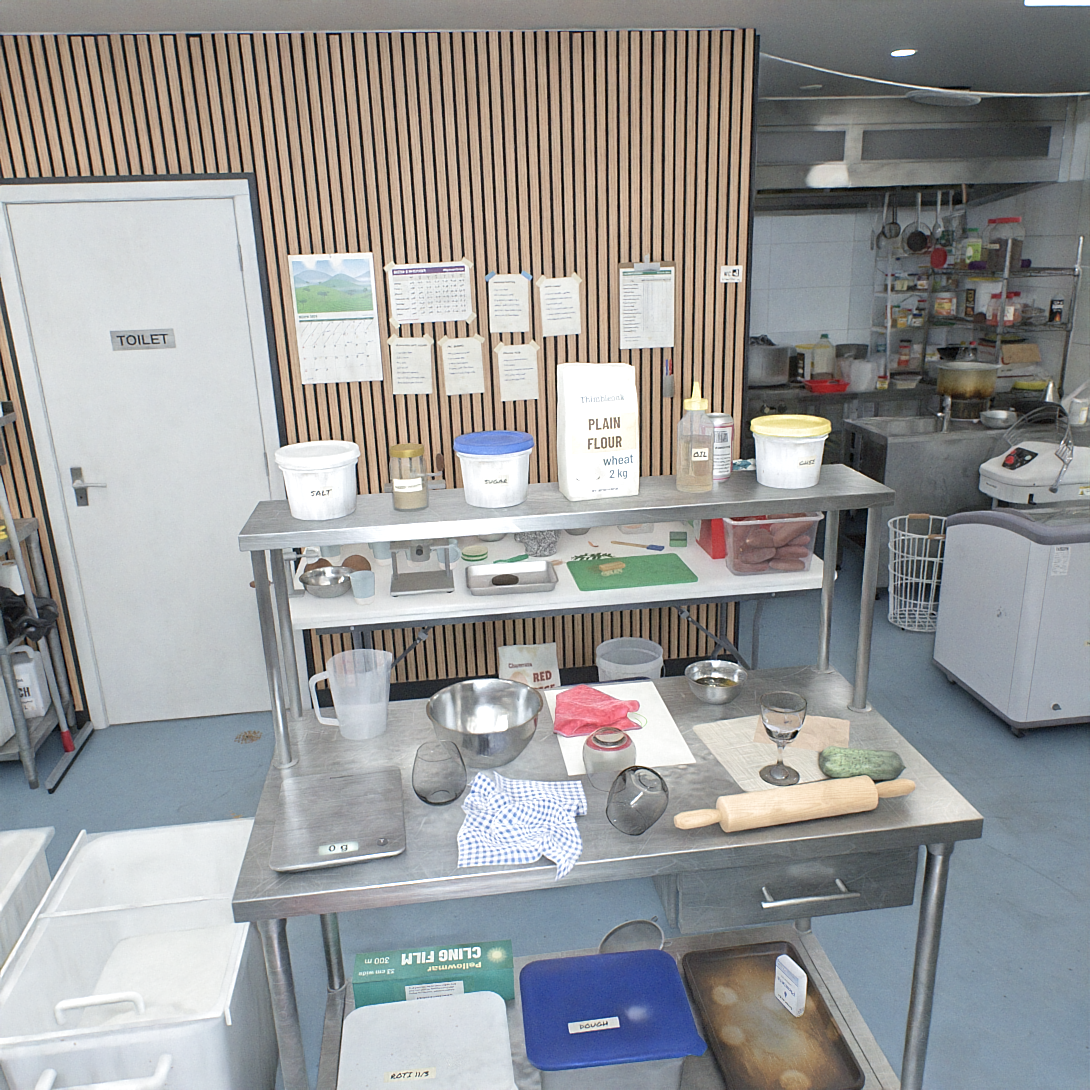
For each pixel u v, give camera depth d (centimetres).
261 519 166.9
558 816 150.6
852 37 352.1
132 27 299.8
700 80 332.7
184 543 358.9
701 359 364.7
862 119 509.1
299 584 315.0
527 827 148.0
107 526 353.1
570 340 354.5
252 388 344.8
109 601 361.9
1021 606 327.8
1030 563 321.1
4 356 330.0
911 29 341.7
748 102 337.1
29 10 275.4
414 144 326.7
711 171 342.6
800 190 608.9
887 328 613.2
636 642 383.4
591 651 395.4
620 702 185.5
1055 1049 214.4
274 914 139.0
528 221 340.6
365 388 349.9
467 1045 181.8
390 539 161.6
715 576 309.4
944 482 464.3
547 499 173.7
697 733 179.4
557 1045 175.0
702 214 346.9
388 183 330.5
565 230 342.2
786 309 649.0
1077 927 251.5
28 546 346.8
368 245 334.9
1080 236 518.0
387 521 163.1
